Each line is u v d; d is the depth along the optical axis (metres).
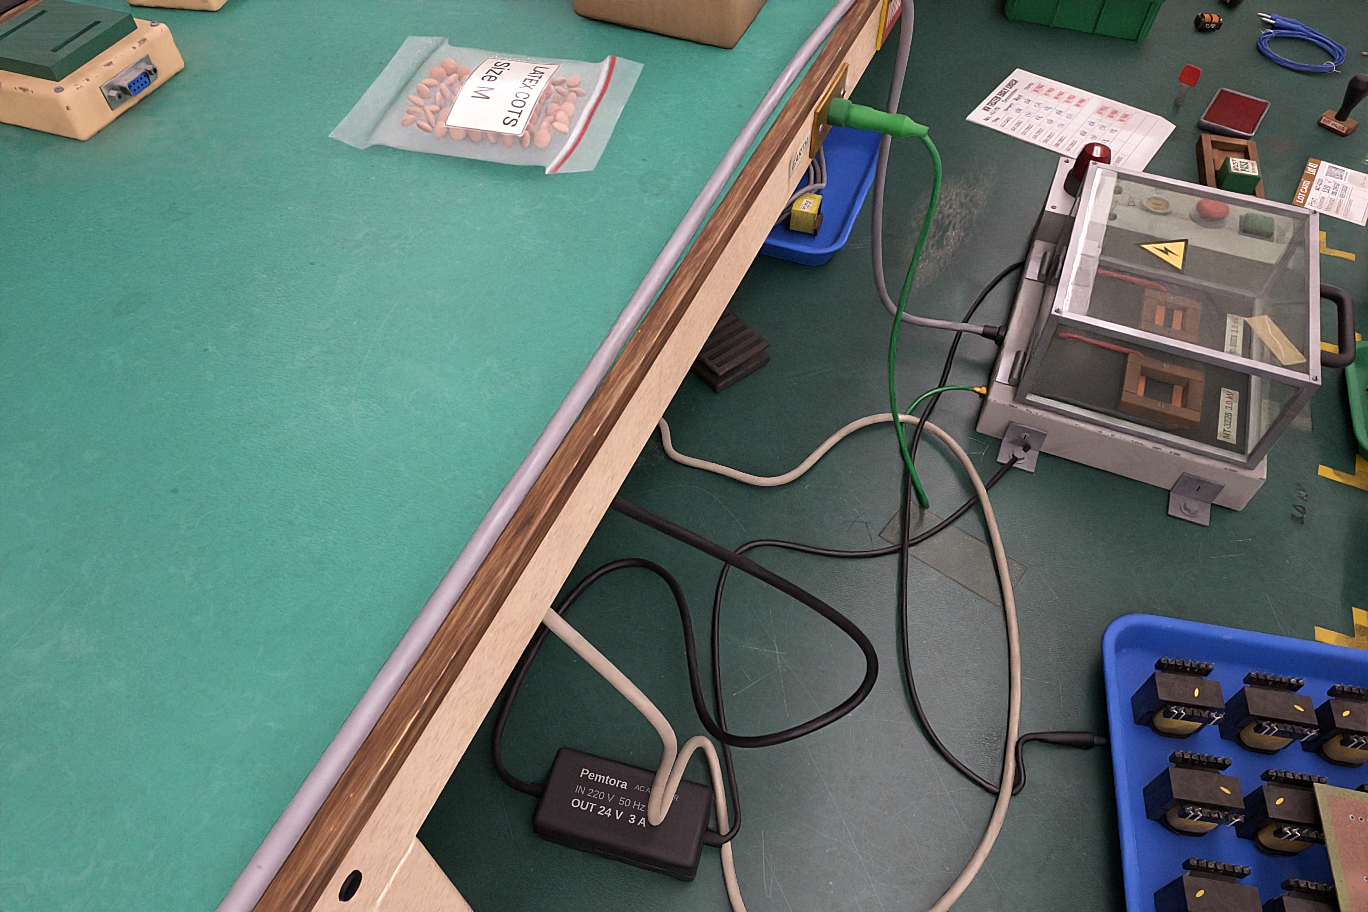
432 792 0.318
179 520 0.324
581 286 0.403
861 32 0.587
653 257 0.415
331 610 0.302
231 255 0.415
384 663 0.290
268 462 0.341
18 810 0.262
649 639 0.681
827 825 0.598
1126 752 0.626
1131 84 1.173
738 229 0.460
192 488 0.333
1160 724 0.619
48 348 0.378
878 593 0.706
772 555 0.728
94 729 0.277
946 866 0.582
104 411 0.356
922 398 0.821
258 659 0.291
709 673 0.664
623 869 0.581
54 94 0.453
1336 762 0.613
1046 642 0.681
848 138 1.073
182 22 0.551
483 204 0.440
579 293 0.400
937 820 0.600
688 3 0.518
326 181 0.451
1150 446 0.742
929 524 0.747
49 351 0.377
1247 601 0.703
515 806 0.605
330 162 0.461
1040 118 1.118
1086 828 0.597
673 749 0.488
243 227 0.428
